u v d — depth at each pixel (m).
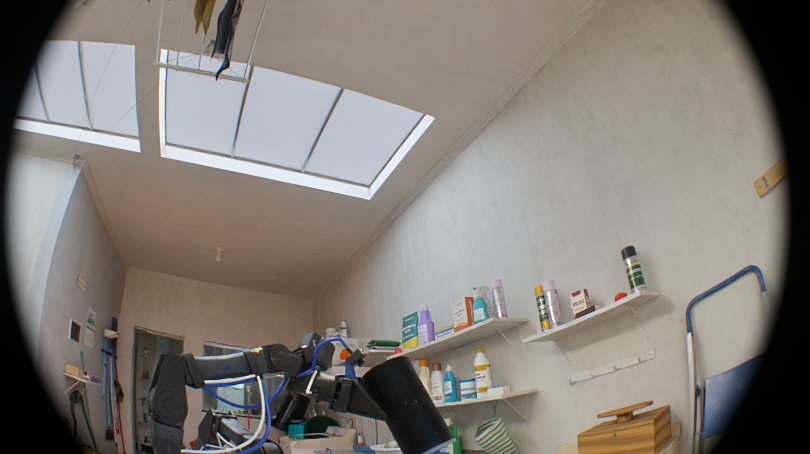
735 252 0.788
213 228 3.371
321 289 4.972
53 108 1.758
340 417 3.654
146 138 2.162
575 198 1.578
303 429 3.417
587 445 0.929
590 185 1.503
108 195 2.683
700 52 0.934
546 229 1.719
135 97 1.815
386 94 2.125
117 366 3.411
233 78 1.539
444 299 2.404
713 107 0.906
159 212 3.032
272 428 4.146
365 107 2.403
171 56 1.775
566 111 1.693
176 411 0.425
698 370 0.815
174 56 1.782
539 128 1.869
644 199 1.220
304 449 2.796
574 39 1.657
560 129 1.722
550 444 1.326
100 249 2.945
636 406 0.879
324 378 0.655
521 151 1.981
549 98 1.818
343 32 1.713
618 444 0.824
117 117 2.085
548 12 1.599
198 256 3.928
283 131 2.529
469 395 1.718
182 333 4.197
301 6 1.539
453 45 1.825
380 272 3.403
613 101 1.411
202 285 4.669
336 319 4.310
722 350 0.745
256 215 3.215
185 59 1.826
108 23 1.273
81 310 2.369
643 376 1.036
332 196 3.039
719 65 0.850
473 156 2.406
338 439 2.995
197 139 2.473
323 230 3.536
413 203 3.065
